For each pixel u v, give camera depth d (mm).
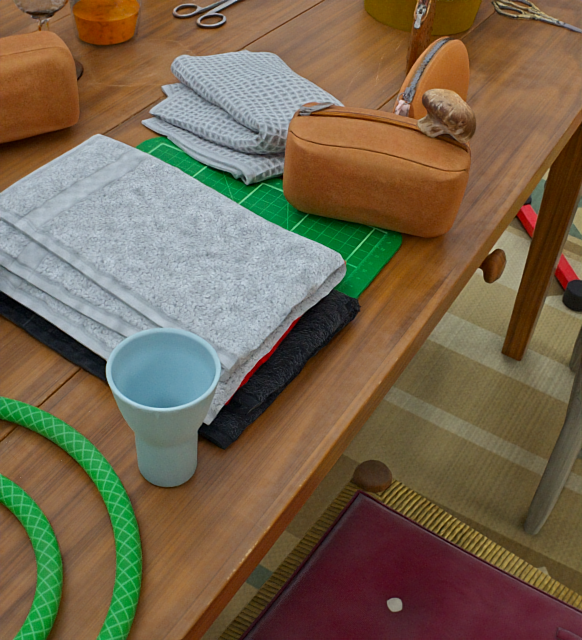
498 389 1628
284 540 1336
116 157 648
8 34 894
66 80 721
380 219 667
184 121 757
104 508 475
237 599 1248
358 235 680
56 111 723
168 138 755
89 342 540
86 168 635
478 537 845
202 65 809
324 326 576
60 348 552
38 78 704
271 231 592
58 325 548
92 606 427
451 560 783
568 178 1428
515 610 745
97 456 484
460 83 801
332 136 640
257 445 521
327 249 580
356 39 953
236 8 986
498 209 733
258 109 732
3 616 415
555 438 1549
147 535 465
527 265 1562
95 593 434
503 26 1028
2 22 916
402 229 673
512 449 1521
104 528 465
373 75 892
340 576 760
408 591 763
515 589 765
